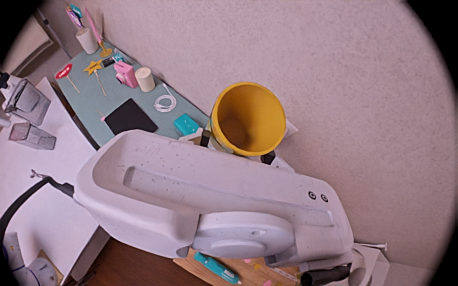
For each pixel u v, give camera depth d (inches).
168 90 24.40
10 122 14.40
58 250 14.49
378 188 11.10
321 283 2.13
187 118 21.02
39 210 14.96
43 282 8.82
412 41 2.43
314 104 10.93
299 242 2.42
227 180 3.30
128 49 23.09
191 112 24.47
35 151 17.01
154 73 25.45
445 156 3.54
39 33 13.90
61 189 2.11
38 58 22.16
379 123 7.40
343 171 13.91
